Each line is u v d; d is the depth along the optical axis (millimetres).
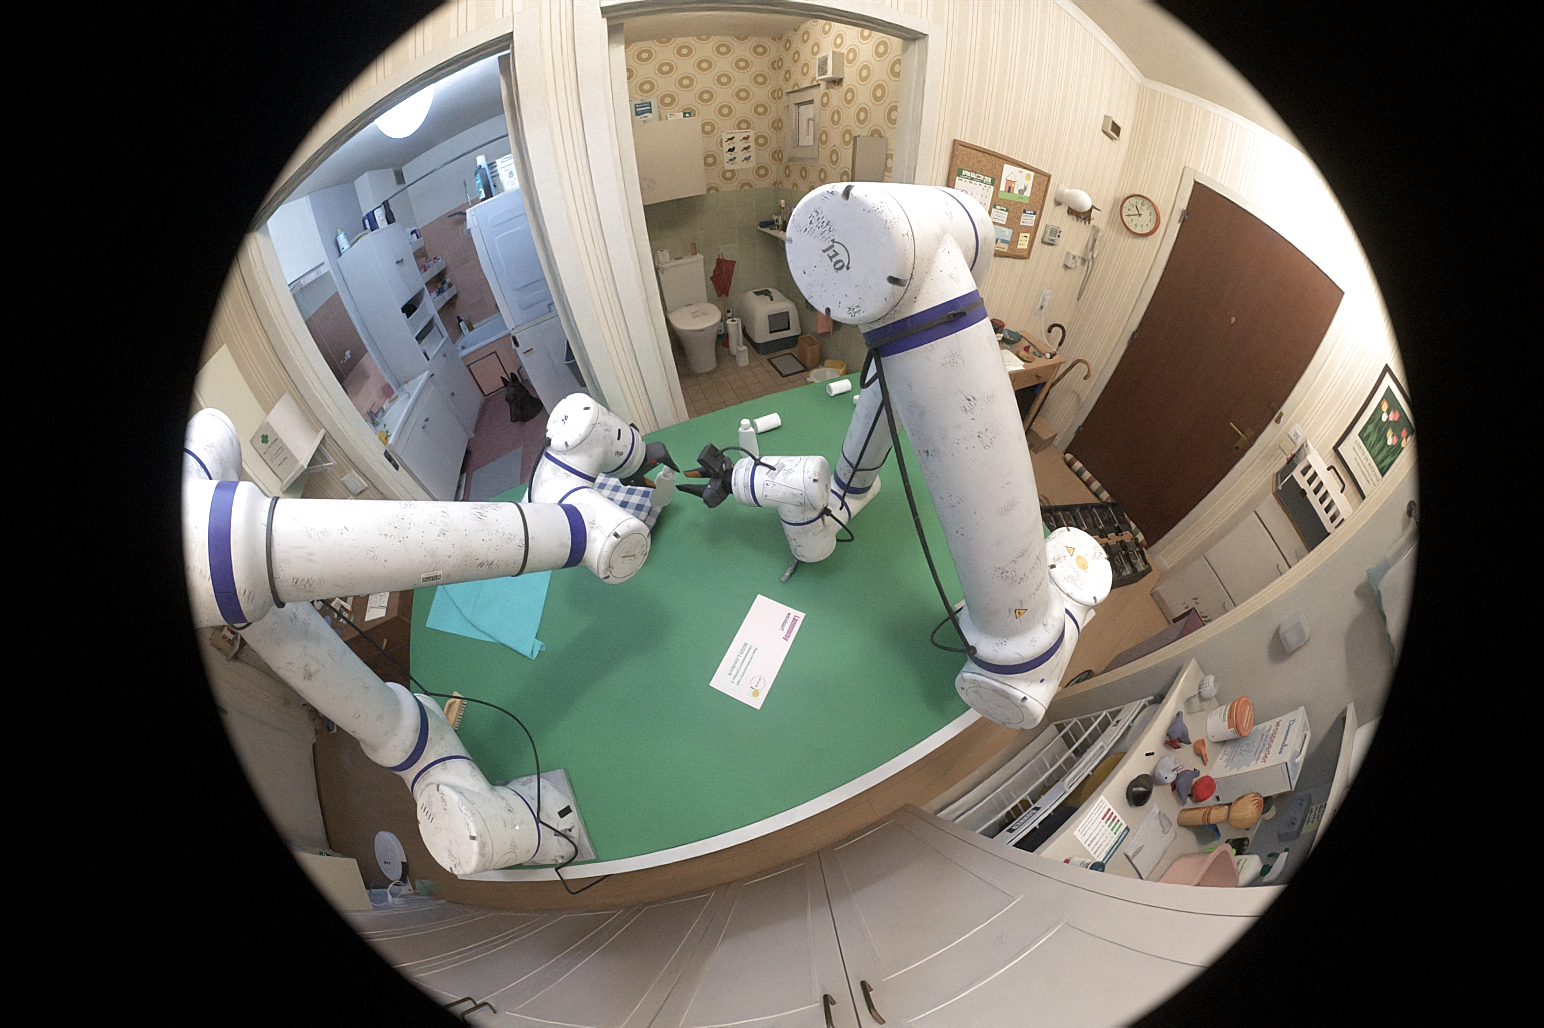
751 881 836
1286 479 627
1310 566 245
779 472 650
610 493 910
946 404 284
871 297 245
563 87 313
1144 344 1362
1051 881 275
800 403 1204
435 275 1896
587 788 526
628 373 994
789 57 1182
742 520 926
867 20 361
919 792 1118
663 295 2388
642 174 1606
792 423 1143
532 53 194
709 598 800
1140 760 447
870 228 205
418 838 625
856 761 596
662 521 920
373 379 1307
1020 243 1158
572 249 638
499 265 1327
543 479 475
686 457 1055
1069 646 450
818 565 854
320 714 711
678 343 2925
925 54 459
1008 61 461
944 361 265
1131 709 727
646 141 1429
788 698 674
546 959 272
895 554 872
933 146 744
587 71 303
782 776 579
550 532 363
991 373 270
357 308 1004
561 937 422
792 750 611
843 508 755
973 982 146
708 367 2662
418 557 208
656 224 2050
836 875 700
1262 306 584
